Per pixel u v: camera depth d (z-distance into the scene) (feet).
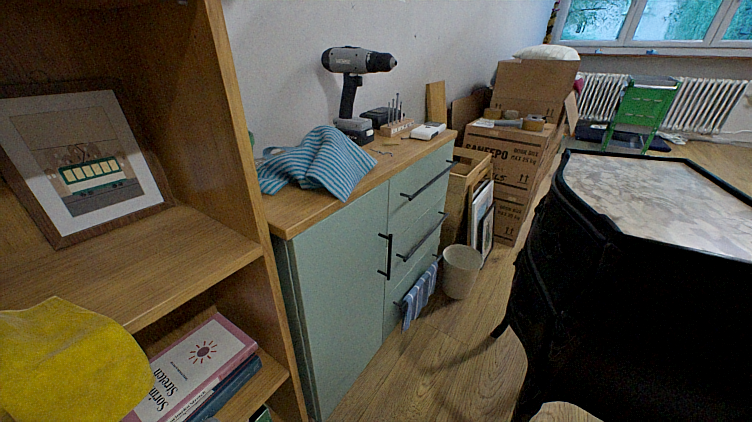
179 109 1.347
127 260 1.337
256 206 1.352
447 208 4.450
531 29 9.572
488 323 4.045
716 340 1.359
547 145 5.101
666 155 10.488
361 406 3.099
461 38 5.104
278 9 2.169
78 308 1.082
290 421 2.587
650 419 1.727
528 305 2.137
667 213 1.592
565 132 13.173
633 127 9.195
